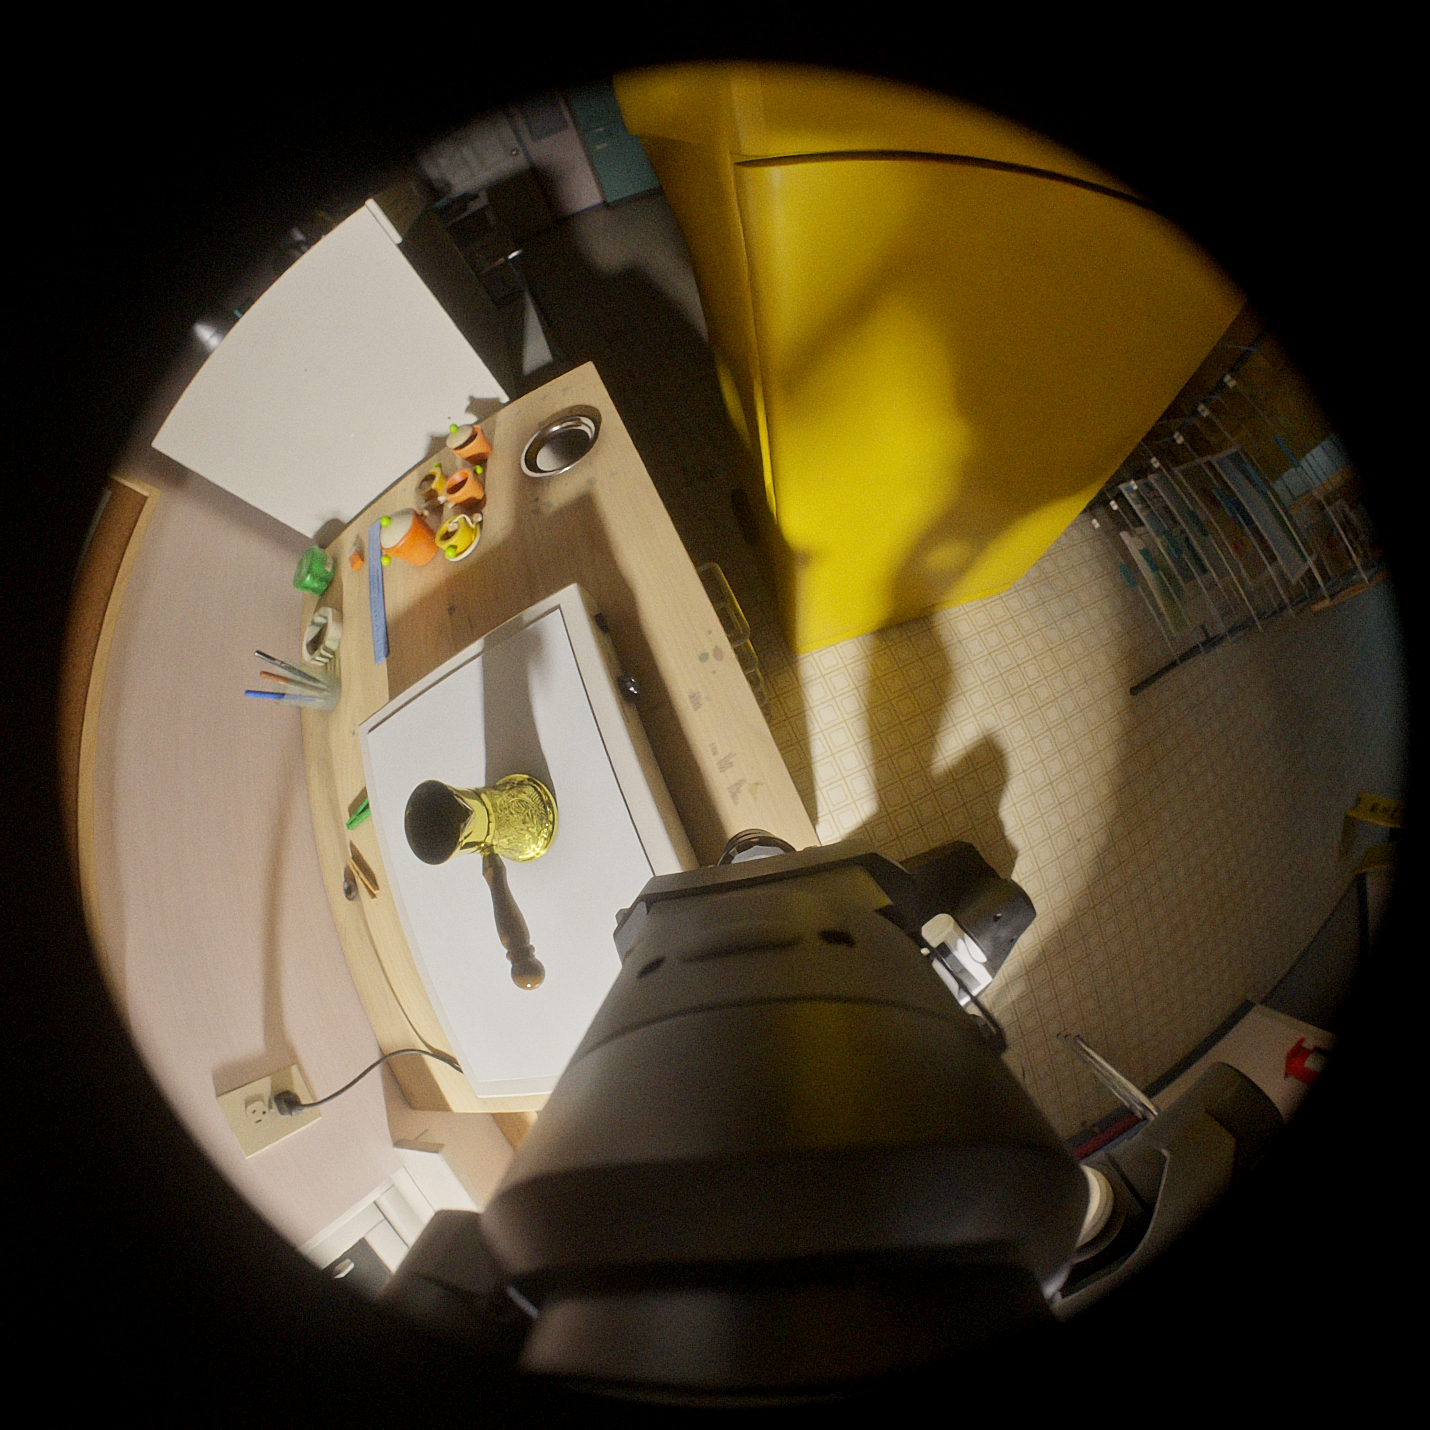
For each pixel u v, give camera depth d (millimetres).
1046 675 1160
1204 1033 827
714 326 598
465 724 370
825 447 477
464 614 469
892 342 325
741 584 1345
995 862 1106
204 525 336
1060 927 1037
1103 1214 136
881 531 711
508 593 462
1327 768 845
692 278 1738
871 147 124
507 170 1561
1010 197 147
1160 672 1070
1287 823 880
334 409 385
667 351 1610
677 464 1464
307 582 500
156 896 196
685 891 148
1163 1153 147
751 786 388
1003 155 108
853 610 1044
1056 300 252
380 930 425
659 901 146
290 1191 154
